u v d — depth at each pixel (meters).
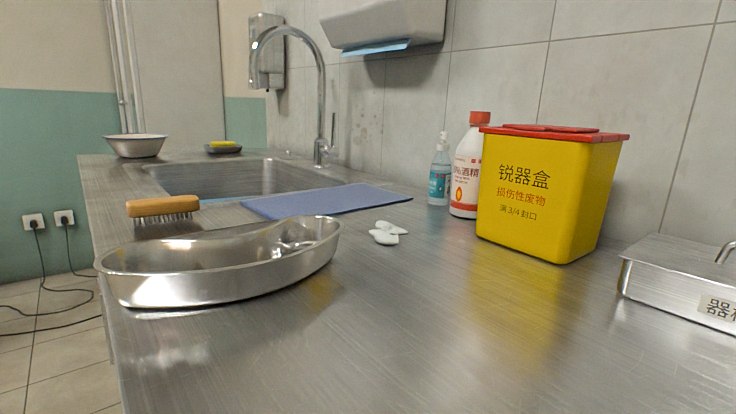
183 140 1.808
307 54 1.173
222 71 1.840
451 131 0.769
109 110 2.260
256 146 1.621
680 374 0.269
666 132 0.491
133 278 0.303
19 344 1.647
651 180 0.511
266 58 1.236
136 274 0.297
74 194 2.252
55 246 2.255
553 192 0.437
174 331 0.295
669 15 0.473
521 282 0.403
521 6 0.620
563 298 0.372
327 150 0.992
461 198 0.619
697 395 0.249
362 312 0.332
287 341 0.288
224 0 1.690
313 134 1.211
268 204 0.654
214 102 1.854
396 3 0.669
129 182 0.792
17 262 2.163
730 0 0.429
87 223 2.327
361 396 0.237
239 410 0.222
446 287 0.385
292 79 1.272
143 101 1.669
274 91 1.393
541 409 0.232
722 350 0.299
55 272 2.285
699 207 0.475
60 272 2.301
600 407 0.236
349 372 0.257
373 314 0.330
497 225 0.505
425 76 0.804
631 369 0.272
